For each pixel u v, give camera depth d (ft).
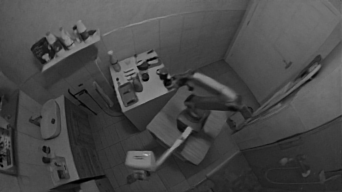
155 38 4.404
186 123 2.767
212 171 5.143
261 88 6.650
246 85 7.760
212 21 5.016
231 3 4.476
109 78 4.739
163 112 3.579
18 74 1.723
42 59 1.979
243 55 6.947
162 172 4.978
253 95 7.435
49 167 2.191
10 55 1.177
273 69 5.425
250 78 7.179
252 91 7.424
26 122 2.040
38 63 2.181
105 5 2.445
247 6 5.002
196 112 2.539
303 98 2.185
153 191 4.494
